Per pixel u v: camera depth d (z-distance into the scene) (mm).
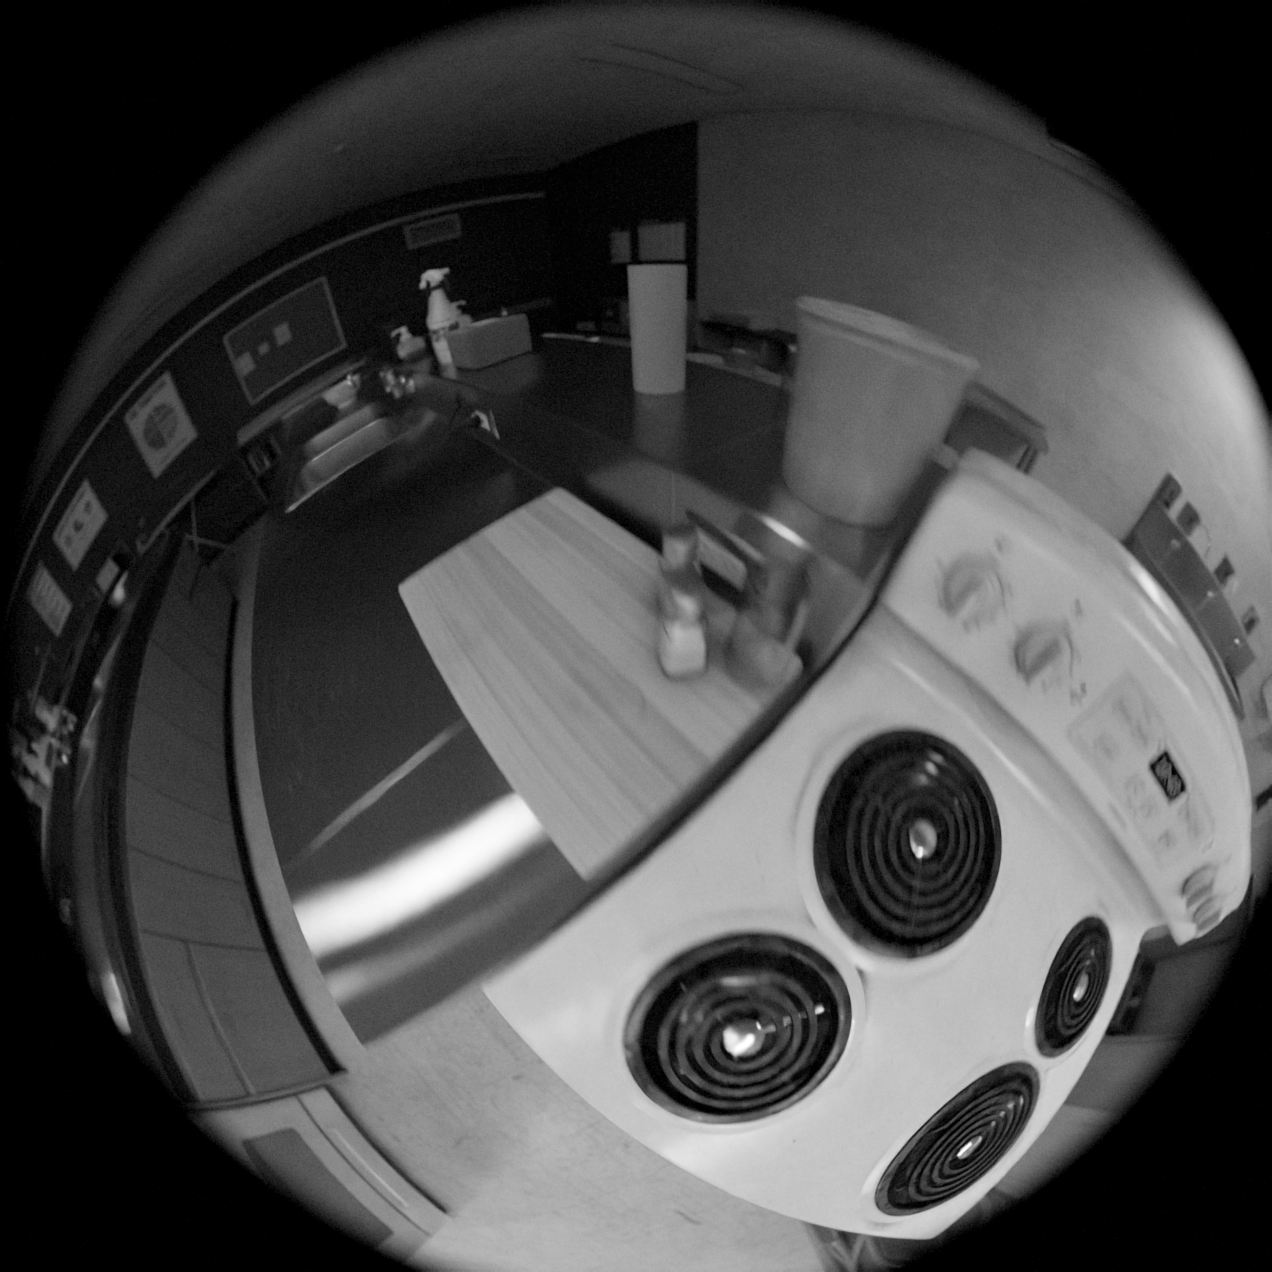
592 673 352
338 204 854
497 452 700
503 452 683
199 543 2050
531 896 278
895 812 296
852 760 334
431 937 248
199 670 1104
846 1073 169
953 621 276
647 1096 171
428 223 1794
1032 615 216
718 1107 165
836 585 294
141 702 572
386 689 392
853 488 281
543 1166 411
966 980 197
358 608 468
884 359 182
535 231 2586
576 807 284
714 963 255
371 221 1366
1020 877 244
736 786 333
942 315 1289
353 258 1581
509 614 394
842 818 325
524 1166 399
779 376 979
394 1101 472
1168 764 112
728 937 254
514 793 331
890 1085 149
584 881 288
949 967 211
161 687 742
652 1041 213
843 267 1496
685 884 286
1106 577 158
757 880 285
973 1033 158
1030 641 217
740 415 446
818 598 319
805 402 261
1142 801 138
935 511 254
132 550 1218
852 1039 188
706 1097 166
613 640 372
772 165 1092
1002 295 893
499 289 2961
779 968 250
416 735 361
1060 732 215
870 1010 204
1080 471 1155
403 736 360
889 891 287
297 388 2149
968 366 160
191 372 984
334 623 454
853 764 331
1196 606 626
